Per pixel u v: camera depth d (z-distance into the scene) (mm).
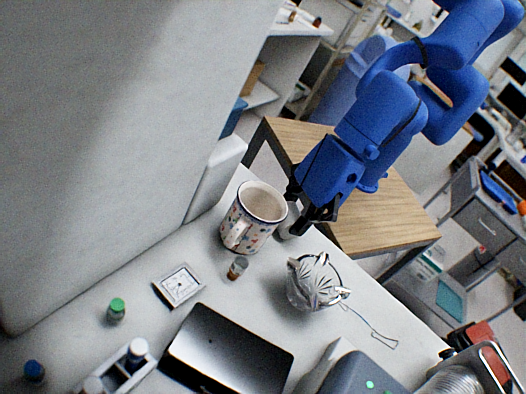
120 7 170
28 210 220
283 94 2532
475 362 459
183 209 487
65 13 144
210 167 461
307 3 2415
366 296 615
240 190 523
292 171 637
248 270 543
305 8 2441
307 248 634
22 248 240
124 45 194
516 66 4020
